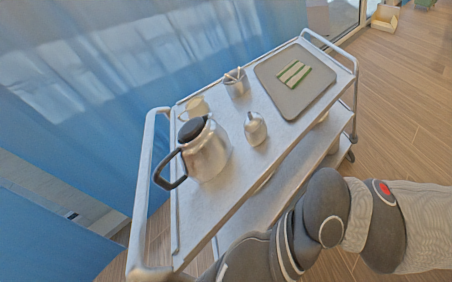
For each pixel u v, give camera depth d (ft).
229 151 1.745
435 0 10.384
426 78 5.680
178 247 1.244
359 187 0.838
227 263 0.664
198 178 1.505
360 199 0.784
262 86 2.585
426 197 0.912
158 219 3.014
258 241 0.717
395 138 4.056
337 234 0.680
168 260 2.620
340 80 2.633
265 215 2.022
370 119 4.495
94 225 2.883
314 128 2.917
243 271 0.645
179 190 1.538
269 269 0.659
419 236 0.763
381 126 4.321
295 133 1.947
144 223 1.247
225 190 1.526
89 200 2.742
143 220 1.256
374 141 4.014
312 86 2.533
